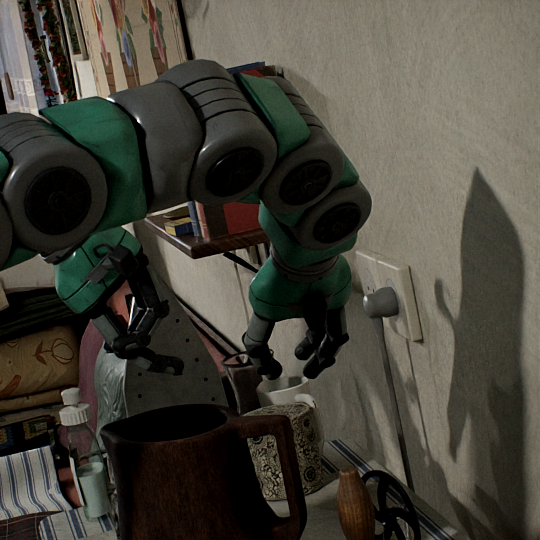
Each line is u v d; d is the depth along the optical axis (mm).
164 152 1127
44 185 1086
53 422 3721
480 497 1645
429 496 1850
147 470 1225
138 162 1122
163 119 1131
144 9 3078
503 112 1313
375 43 1629
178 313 1738
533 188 1287
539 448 1425
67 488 3324
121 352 1514
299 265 1321
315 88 1923
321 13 1811
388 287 1739
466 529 1727
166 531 1227
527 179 1296
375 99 1678
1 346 3847
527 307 1369
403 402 1866
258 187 1204
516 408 1462
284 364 2559
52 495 3255
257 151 1159
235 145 1145
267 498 1584
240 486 1243
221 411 1290
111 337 1518
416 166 1591
